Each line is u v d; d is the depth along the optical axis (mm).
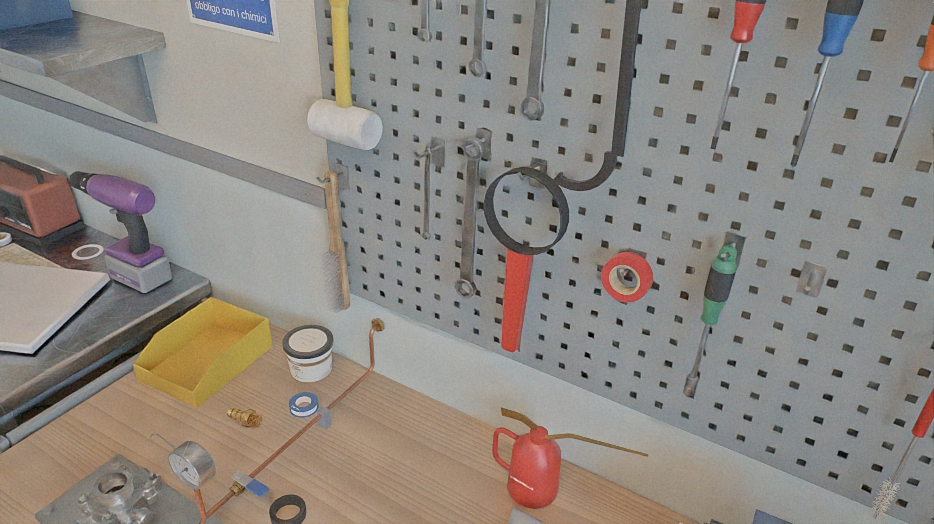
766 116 750
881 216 735
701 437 989
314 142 1163
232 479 1131
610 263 894
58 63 1104
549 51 848
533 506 1094
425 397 1300
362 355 1360
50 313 1365
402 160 1053
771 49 719
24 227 1609
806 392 871
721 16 730
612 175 878
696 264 872
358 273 1227
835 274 787
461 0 881
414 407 1278
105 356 1396
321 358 1303
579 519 1083
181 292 1478
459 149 1010
